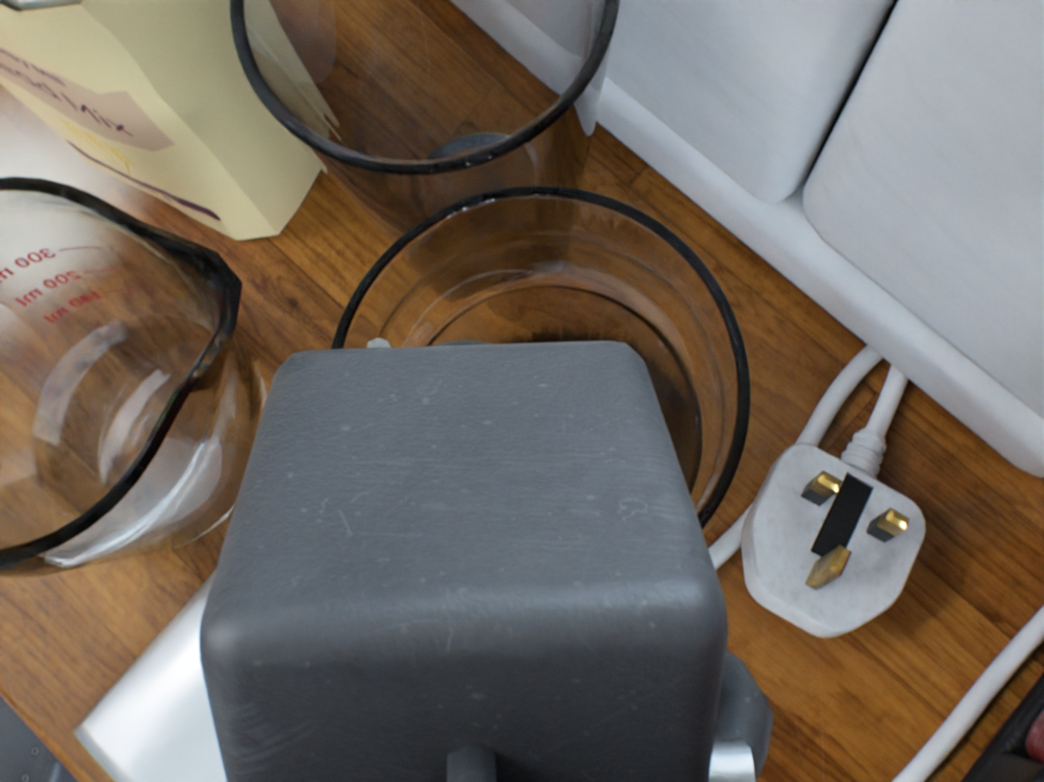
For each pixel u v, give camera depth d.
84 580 0.358
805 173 0.303
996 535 0.340
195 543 0.358
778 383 0.354
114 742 0.341
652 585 0.061
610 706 0.062
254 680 0.059
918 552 0.341
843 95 0.255
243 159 0.325
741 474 0.349
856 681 0.334
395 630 0.059
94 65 0.256
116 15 0.241
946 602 0.337
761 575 0.309
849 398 0.352
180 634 0.345
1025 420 0.305
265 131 0.328
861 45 0.228
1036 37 0.178
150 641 0.352
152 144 0.298
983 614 0.336
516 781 0.065
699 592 0.061
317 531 0.065
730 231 0.366
